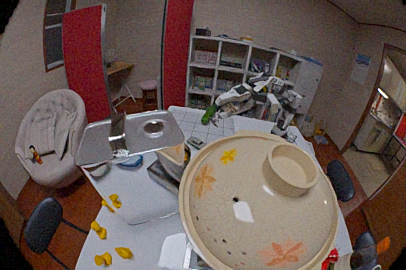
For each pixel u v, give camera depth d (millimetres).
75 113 685
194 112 754
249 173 175
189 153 410
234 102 1024
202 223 138
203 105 2160
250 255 99
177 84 1533
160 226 265
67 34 750
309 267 84
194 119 693
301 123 1942
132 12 1479
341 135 1740
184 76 1653
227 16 1505
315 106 2050
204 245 130
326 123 2194
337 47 1398
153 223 268
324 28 1299
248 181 164
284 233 107
